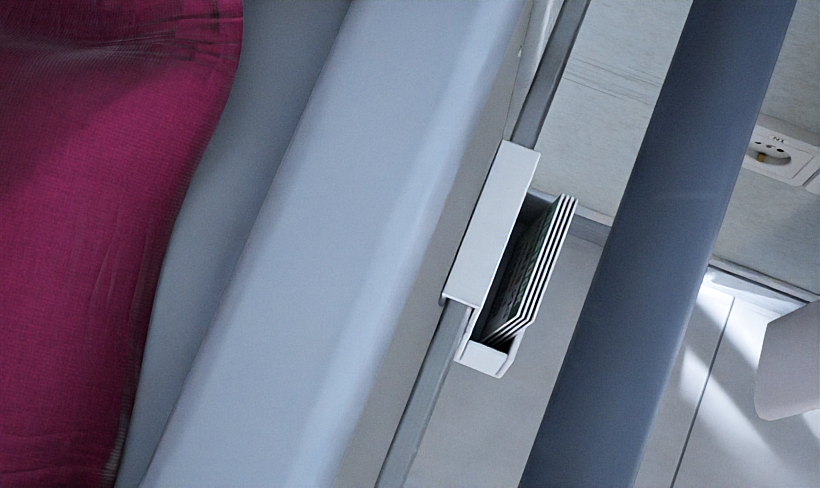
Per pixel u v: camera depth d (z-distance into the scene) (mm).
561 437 275
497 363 525
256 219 281
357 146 279
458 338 460
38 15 309
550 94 484
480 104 325
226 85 295
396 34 287
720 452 1302
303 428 263
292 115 308
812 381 965
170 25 300
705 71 296
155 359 292
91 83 283
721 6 301
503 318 508
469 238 465
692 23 306
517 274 520
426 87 283
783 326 1066
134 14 302
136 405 289
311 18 315
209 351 269
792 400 1007
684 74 299
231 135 306
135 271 291
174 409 268
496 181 471
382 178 278
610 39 911
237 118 308
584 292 1346
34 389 273
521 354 1328
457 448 1302
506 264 569
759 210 1111
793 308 1305
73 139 280
